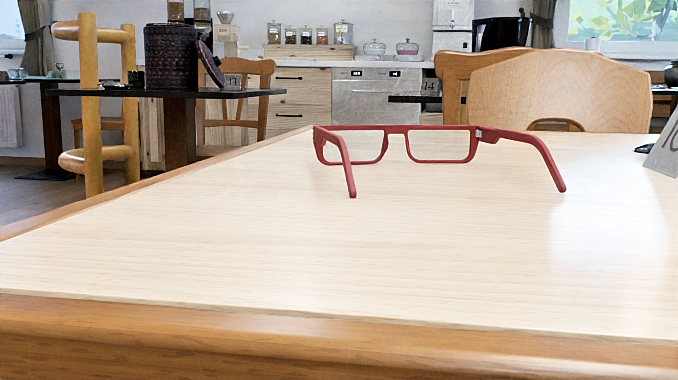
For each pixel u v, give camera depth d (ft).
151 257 0.793
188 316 0.605
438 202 1.156
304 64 14.543
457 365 0.531
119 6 17.246
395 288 0.690
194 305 0.642
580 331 0.580
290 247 0.846
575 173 1.522
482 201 1.171
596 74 3.752
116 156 12.024
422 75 14.416
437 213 1.065
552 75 3.806
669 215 1.072
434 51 14.998
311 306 0.633
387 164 1.633
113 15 17.319
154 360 0.578
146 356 0.579
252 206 1.102
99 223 0.965
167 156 8.483
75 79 15.583
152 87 8.338
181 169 1.511
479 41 7.176
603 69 3.744
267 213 1.048
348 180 1.194
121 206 1.088
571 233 0.941
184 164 8.460
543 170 1.564
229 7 16.729
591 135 2.508
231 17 15.285
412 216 1.040
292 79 14.701
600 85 3.747
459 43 14.869
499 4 15.560
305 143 2.095
